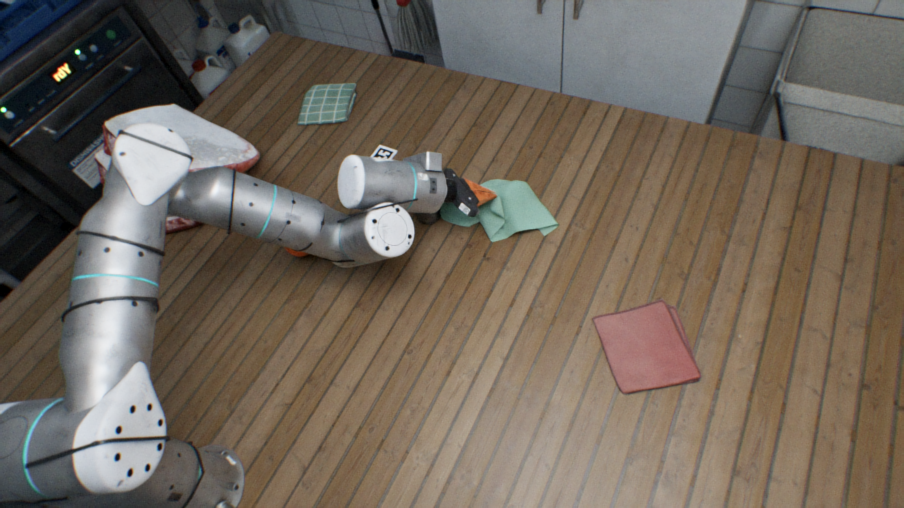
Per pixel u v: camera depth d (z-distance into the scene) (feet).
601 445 2.936
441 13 4.898
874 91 4.659
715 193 3.735
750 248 3.457
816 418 2.842
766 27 4.949
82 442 1.933
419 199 3.218
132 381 2.131
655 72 4.261
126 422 2.044
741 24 3.826
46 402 2.110
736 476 2.751
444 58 5.353
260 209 2.928
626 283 3.457
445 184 3.302
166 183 2.448
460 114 4.595
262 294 3.864
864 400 2.854
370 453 3.109
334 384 3.386
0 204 5.753
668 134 4.103
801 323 3.136
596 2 4.034
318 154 4.596
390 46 7.420
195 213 2.822
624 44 4.200
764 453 2.789
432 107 4.702
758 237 3.492
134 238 2.311
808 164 3.748
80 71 5.865
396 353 3.438
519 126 4.403
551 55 4.648
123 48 6.184
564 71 4.717
